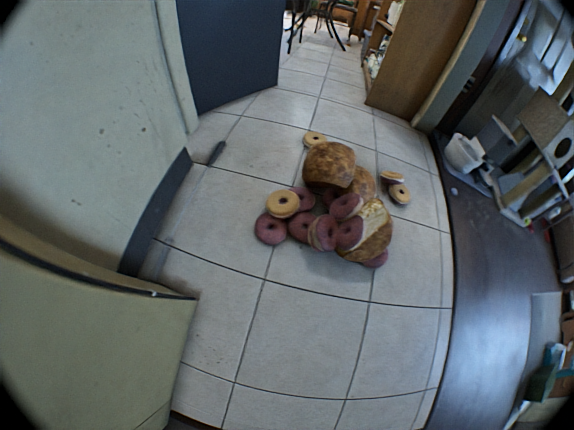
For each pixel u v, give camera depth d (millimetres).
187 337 386
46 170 128
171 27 258
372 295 494
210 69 626
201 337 394
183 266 477
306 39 1579
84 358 81
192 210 560
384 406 317
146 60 253
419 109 872
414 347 415
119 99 238
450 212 671
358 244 433
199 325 409
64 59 85
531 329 357
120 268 346
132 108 281
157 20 218
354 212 470
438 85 674
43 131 104
